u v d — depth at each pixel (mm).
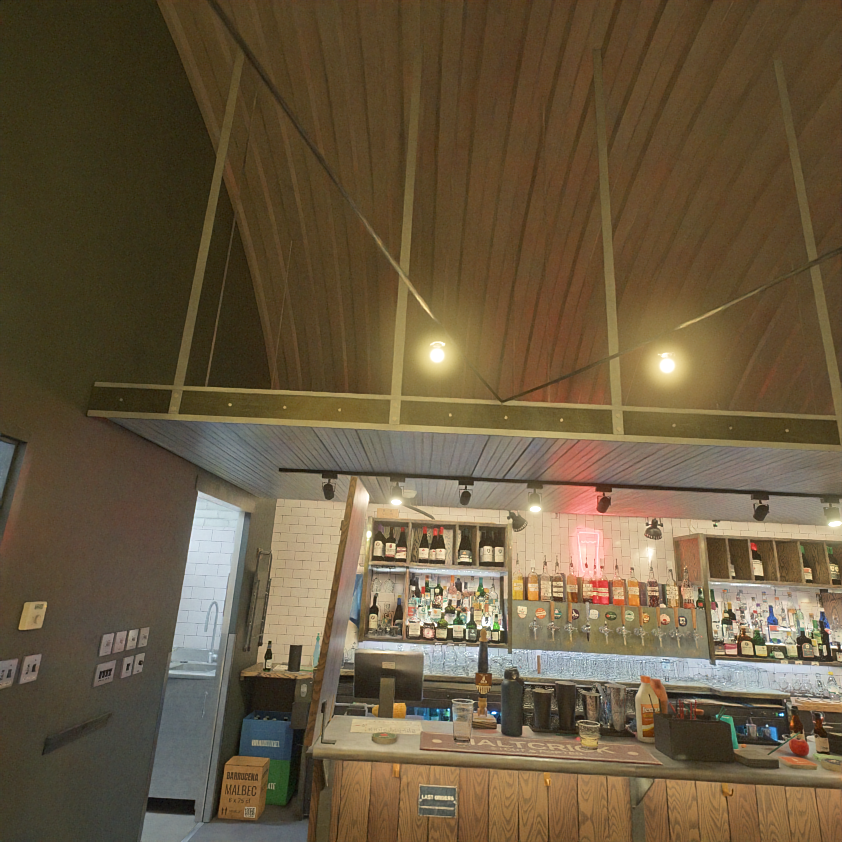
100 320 2236
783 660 4160
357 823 2120
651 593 4346
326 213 3614
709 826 2111
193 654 4631
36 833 1996
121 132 2321
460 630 4269
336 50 2732
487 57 2727
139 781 2732
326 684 2123
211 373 3391
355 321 4279
